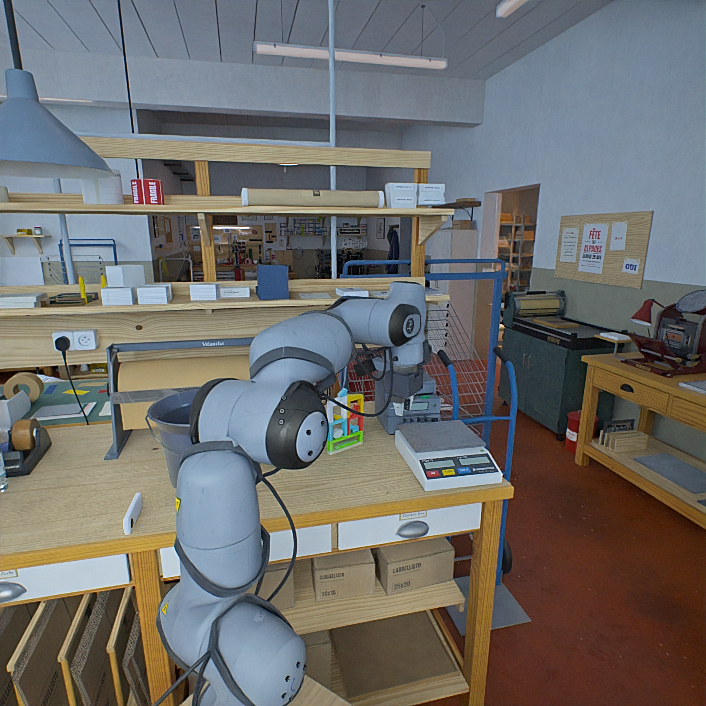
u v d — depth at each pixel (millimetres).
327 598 1527
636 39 3381
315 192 1493
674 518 2715
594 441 3308
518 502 2876
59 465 1475
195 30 3981
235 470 589
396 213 1563
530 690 1691
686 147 3057
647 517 2724
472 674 1535
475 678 1543
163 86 4664
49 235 5489
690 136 3026
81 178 1257
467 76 5249
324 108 5064
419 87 5241
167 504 1263
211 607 658
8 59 4324
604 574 2268
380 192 1545
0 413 1747
